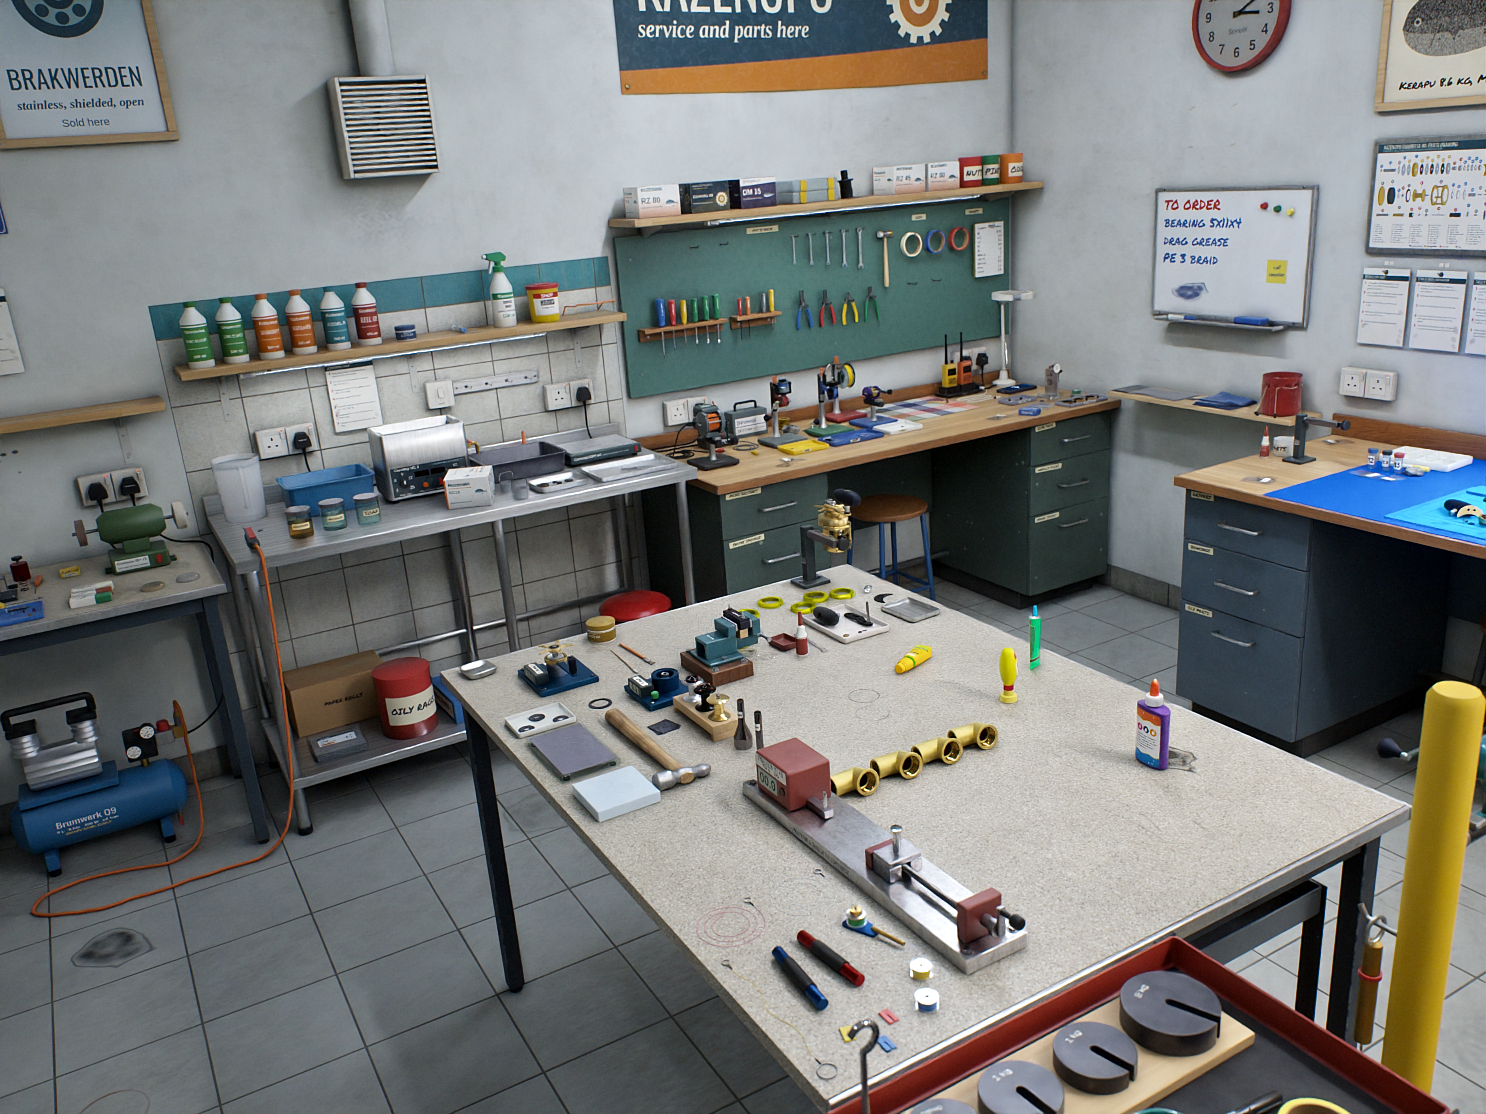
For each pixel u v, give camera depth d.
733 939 1.588
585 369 4.189
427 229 3.805
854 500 2.714
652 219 3.948
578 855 3.286
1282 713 3.444
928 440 4.212
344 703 3.746
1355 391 3.775
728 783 1.987
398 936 2.990
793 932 1.593
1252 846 1.709
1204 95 4.054
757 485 3.888
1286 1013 1.354
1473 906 2.808
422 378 3.911
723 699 2.143
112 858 3.443
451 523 3.451
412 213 3.770
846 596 2.767
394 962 2.891
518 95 3.846
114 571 3.337
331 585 3.926
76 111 3.251
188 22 3.343
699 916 1.642
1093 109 4.479
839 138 4.476
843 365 4.547
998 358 5.128
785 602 2.776
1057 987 1.455
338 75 3.567
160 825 3.609
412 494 3.654
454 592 4.146
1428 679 3.735
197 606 3.218
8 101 3.170
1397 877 2.935
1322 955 2.681
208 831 3.552
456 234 3.854
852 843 1.748
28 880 3.362
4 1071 2.619
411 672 3.613
